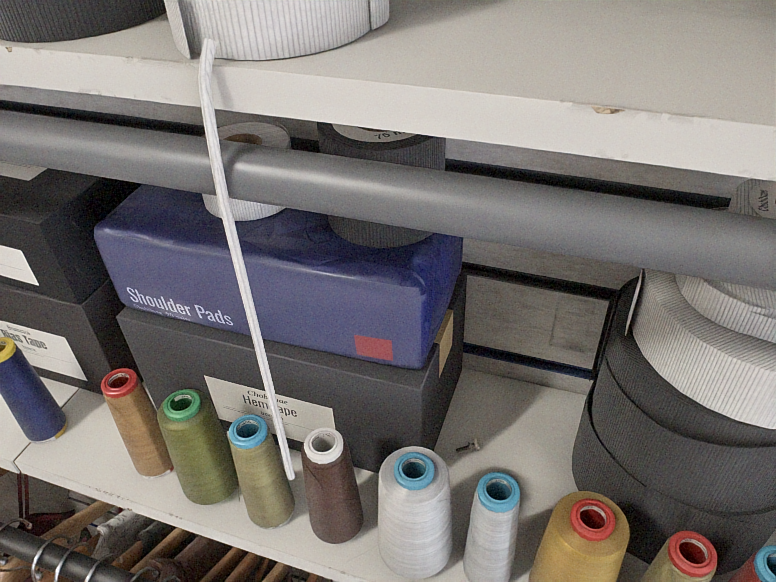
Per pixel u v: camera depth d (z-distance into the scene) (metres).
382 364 0.480
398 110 0.230
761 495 0.396
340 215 0.262
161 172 0.276
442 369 0.527
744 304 0.342
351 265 0.426
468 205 0.237
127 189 0.562
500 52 0.243
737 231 0.213
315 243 0.444
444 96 0.220
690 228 0.217
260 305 0.461
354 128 0.410
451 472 0.552
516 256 0.539
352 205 0.253
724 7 0.276
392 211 0.248
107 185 0.539
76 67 0.266
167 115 0.566
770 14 0.268
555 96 0.212
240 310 0.472
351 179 0.250
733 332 0.355
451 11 0.283
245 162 0.263
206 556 0.789
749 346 0.347
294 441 0.564
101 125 0.290
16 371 0.536
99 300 0.560
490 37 0.256
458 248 0.493
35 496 1.026
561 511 0.406
